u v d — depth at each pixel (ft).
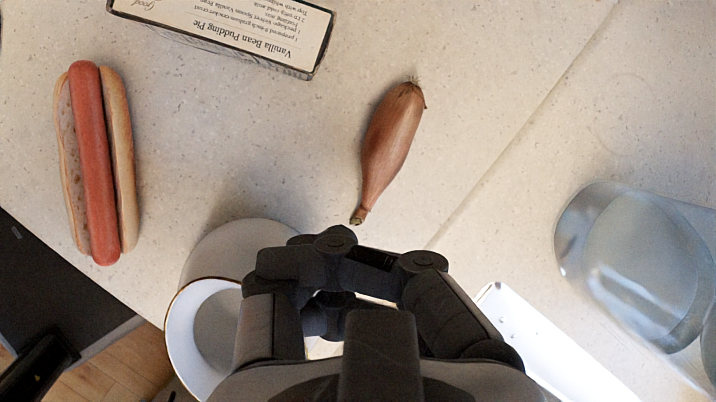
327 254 0.562
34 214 1.006
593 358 1.272
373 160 0.989
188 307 0.706
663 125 1.156
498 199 1.135
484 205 1.134
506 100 1.090
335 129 1.056
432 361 0.353
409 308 0.499
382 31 1.026
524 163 1.126
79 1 0.929
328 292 0.620
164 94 0.995
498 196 1.134
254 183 1.057
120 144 0.914
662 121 1.154
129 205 0.942
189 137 1.020
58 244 1.027
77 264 1.044
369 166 1.001
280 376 0.347
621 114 1.134
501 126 1.101
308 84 1.029
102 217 0.915
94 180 0.900
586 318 1.239
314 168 1.067
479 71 1.069
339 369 0.338
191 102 1.006
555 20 1.066
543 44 1.074
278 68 0.905
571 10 1.065
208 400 0.356
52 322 3.184
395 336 0.296
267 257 0.561
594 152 1.144
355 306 0.589
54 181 0.998
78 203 0.933
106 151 0.916
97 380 4.208
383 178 1.010
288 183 1.067
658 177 1.184
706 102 1.161
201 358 0.776
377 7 1.014
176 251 1.065
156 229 1.050
